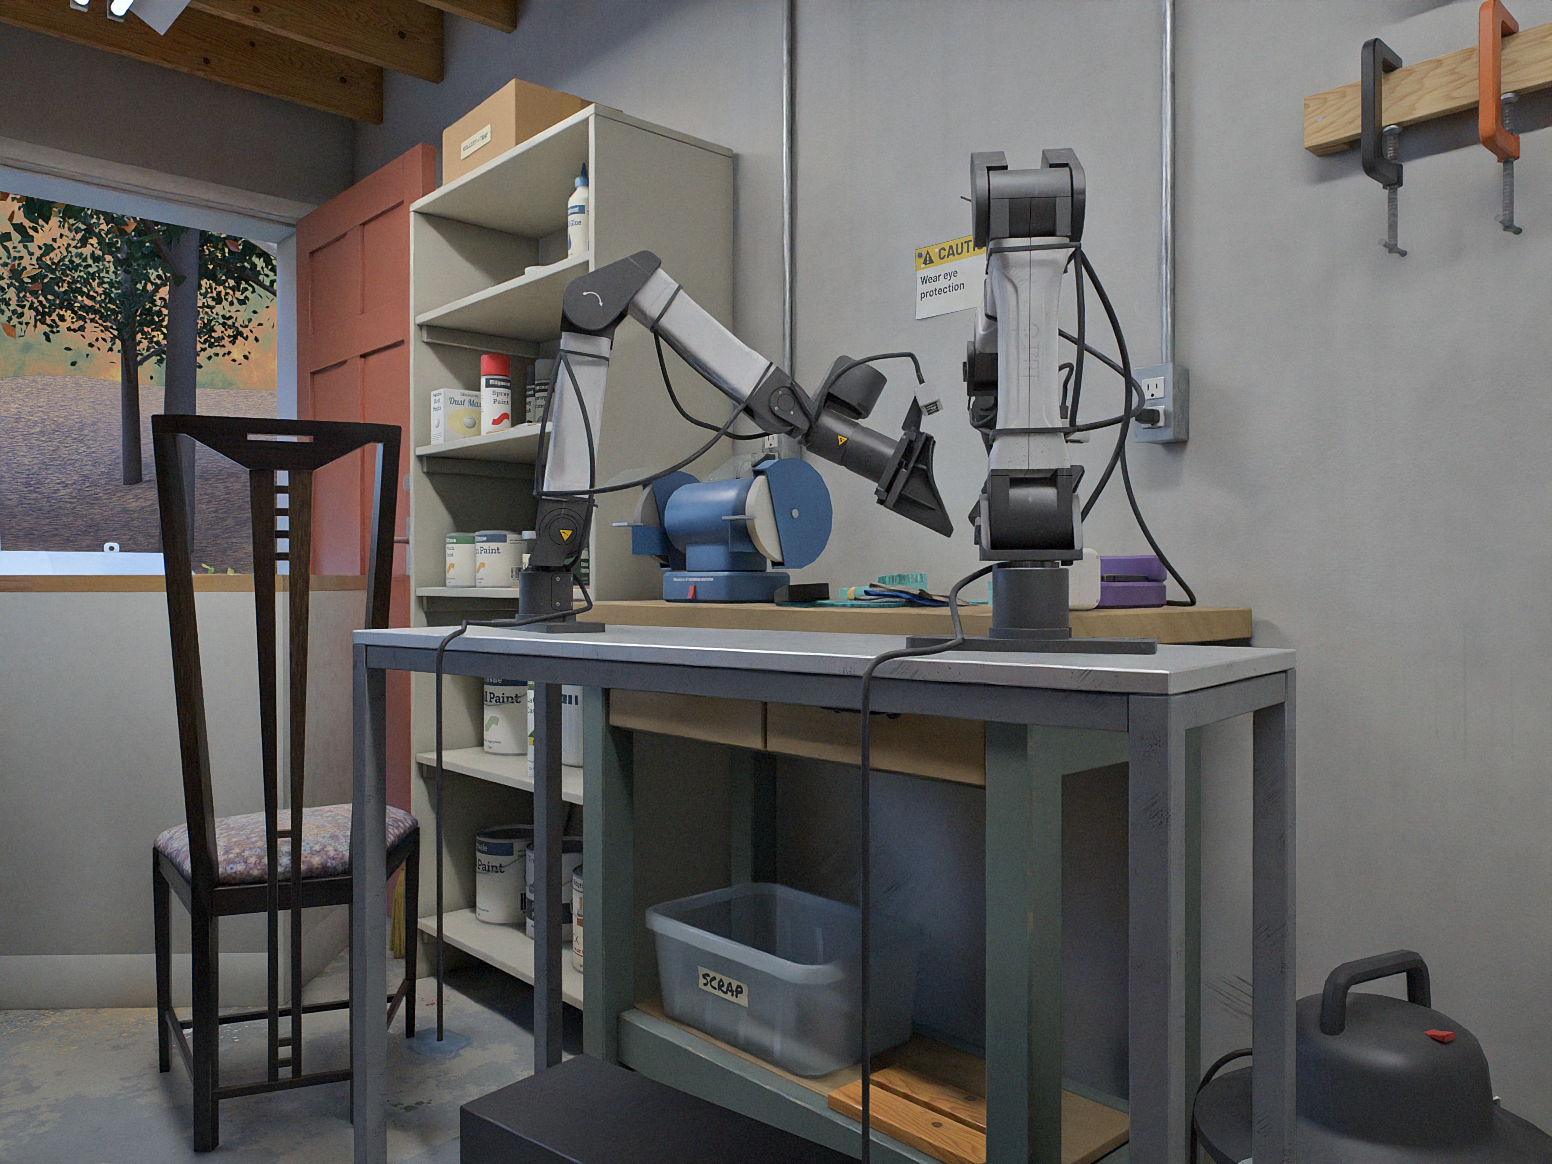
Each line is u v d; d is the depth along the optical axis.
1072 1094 1.595
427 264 2.638
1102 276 1.690
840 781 2.091
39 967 2.445
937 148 1.919
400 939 2.766
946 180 1.906
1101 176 1.691
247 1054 2.214
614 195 2.099
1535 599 1.287
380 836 1.336
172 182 3.320
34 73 3.101
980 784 1.324
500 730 2.590
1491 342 1.319
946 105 1.905
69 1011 2.432
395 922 2.768
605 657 1.065
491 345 2.727
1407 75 1.342
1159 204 1.623
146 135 3.286
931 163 1.929
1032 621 0.924
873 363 2.028
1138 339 1.648
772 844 2.133
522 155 2.275
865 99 2.040
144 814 2.451
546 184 2.442
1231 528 1.547
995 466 0.953
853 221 2.063
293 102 3.386
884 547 2.010
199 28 3.178
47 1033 2.317
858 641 1.085
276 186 3.531
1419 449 1.375
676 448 2.197
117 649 2.448
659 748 2.171
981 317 1.170
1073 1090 1.608
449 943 2.506
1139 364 1.647
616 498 2.104
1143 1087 0.745
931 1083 1.587
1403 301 1.387
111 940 2.450
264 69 3.296
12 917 2.443
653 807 2.162
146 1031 2.327
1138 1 1.646
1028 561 0.938
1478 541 1.329
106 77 3.217
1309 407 1.470
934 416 1.926
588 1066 1.403
